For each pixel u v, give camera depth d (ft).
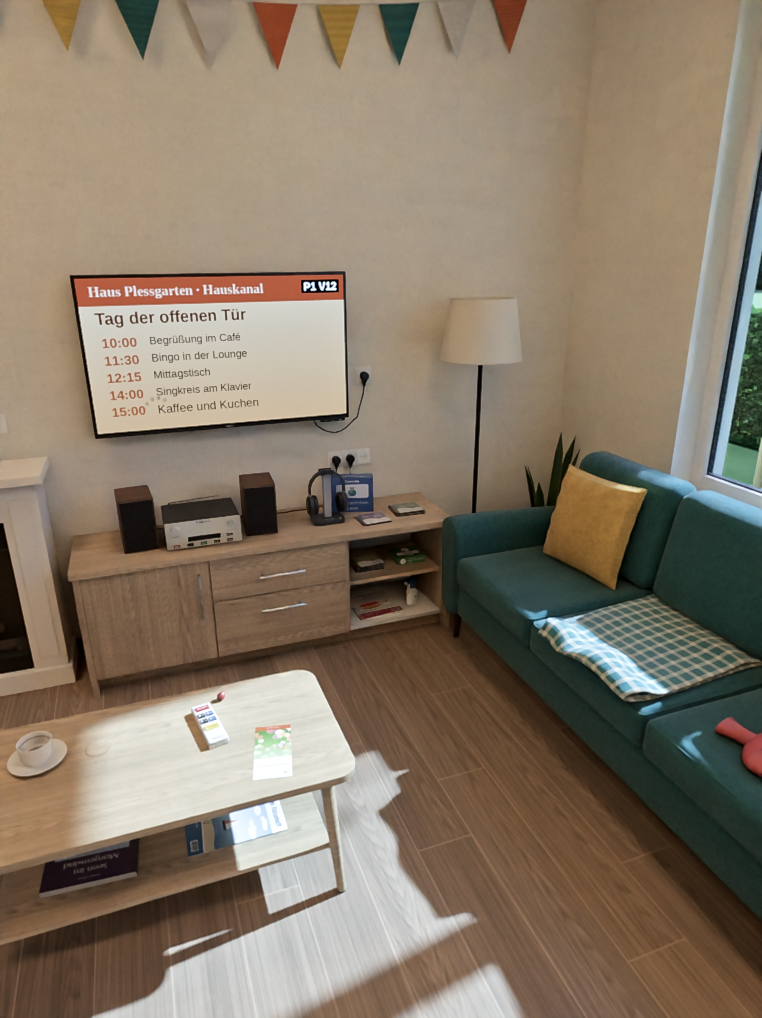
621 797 7.390
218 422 9.688
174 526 9.030
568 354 11.558
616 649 7.194
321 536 9.608
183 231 8.985
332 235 9.656
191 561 8.990
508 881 6.399
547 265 10.961
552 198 10.615
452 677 9.575
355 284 9.996
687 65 8.506
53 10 7.675
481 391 10.385
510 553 9.834
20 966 5.668
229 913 6.113
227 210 9.084
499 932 5.911
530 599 8.490
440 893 6.285
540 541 10.224
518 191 10.388
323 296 9.615
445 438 11.356
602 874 6.461
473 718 8.704
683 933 5.884
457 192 10.070
